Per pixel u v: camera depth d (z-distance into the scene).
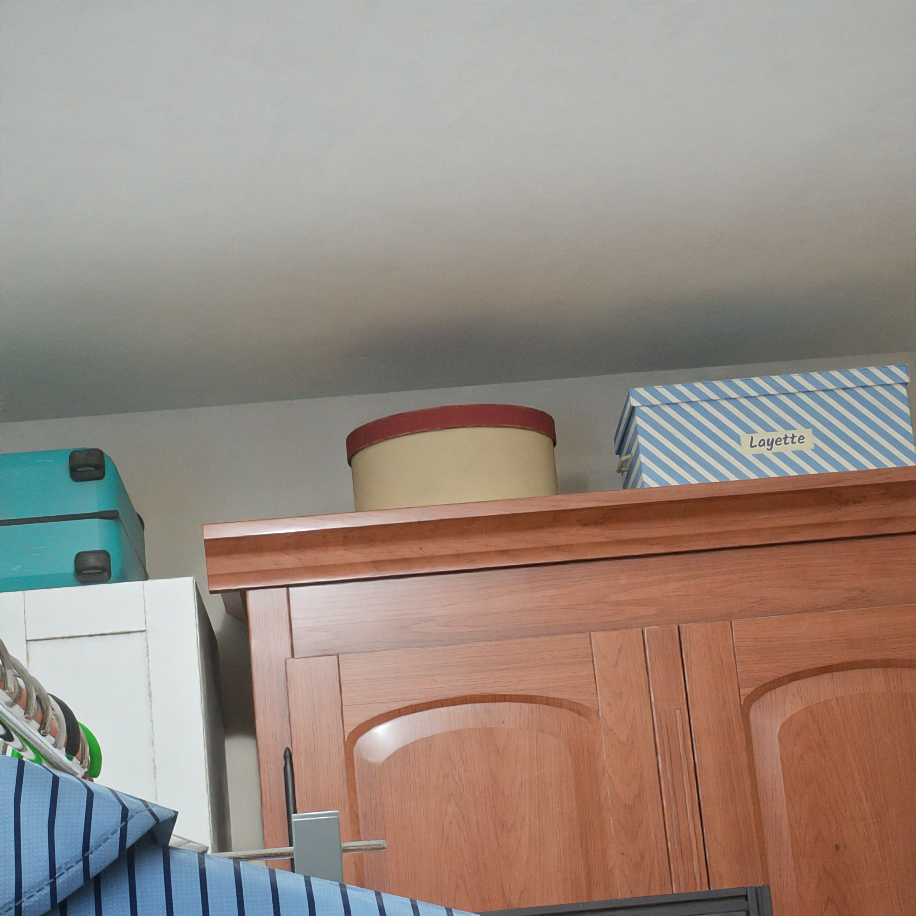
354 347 3.580
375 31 2.435
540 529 3.204
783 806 3.126
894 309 3.660
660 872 3.092
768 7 2.471
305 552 3.183
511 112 2.694
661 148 2.857
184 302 3.277
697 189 3.018
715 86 2.676
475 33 2.465
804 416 3.421
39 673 3.122
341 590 3.197
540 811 3.107
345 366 3.679
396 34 2.448
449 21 2.428
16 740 1.028
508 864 3.088
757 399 3.427
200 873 0.532
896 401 3.429
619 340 3.684
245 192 2.869
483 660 3.153
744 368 3.898
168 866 0.532
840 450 3.409
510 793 3.111
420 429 3.384
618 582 3.218
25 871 0.519
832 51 2.606
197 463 3.812
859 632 3.188
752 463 3.403
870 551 3.246
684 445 3.408
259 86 2.549
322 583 3.198
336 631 3.182
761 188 3.038
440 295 3.361
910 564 3.244
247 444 3.825
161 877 0.529
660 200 3.046
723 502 3.209
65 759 1.144
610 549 3.215
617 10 2.442
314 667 3.140
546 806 3.109
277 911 0.527
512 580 3.212
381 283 3.279
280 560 3.181
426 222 3.043
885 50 2.618
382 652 3.150
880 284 3.518
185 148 2.706
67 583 3.204
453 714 3.140
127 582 3.151
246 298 3.287
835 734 3.152
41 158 2.693
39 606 3.137
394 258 3.176
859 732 3.155
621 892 3.083
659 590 3.218
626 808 3.112
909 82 2.720
